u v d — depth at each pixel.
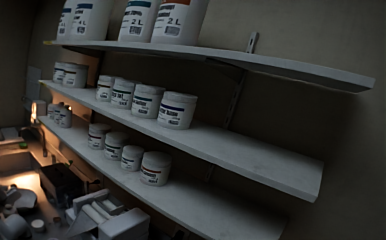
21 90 1.902
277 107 0.600
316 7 0.484
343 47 0.472
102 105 0.679
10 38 1.575
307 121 0.558
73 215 0.892
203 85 0.724
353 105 0.484
